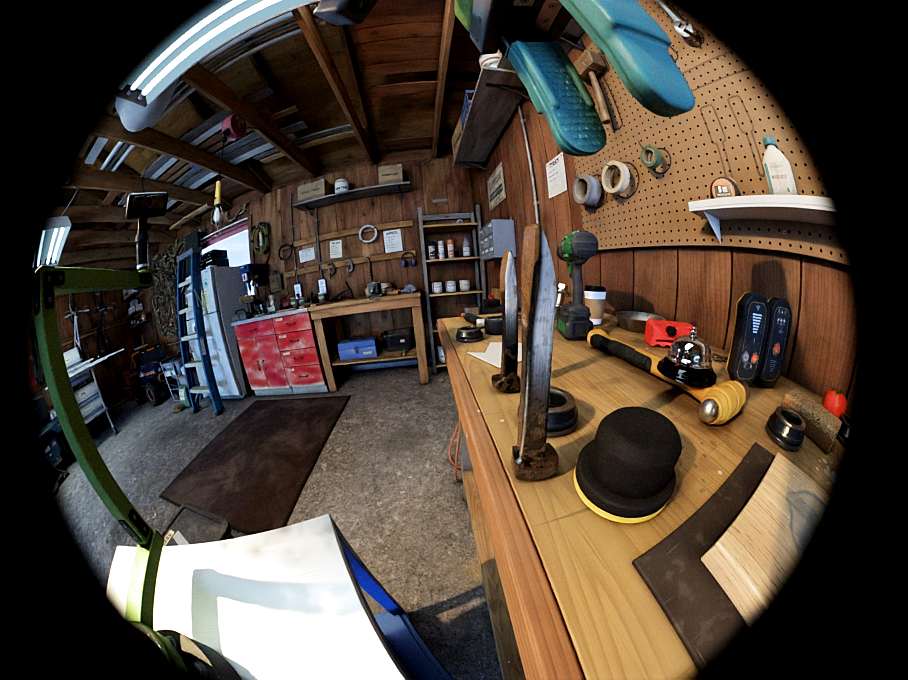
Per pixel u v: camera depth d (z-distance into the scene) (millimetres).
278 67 752
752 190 118
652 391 233
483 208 2142
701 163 213
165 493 729
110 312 1583
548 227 1058
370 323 2820
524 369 137
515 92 745
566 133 74
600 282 761
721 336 304
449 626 458
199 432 1521
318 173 2261
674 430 100
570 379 302
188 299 1803
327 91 1234
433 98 1570
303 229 2411
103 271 92
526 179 1151
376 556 756
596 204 644
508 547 106
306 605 151
